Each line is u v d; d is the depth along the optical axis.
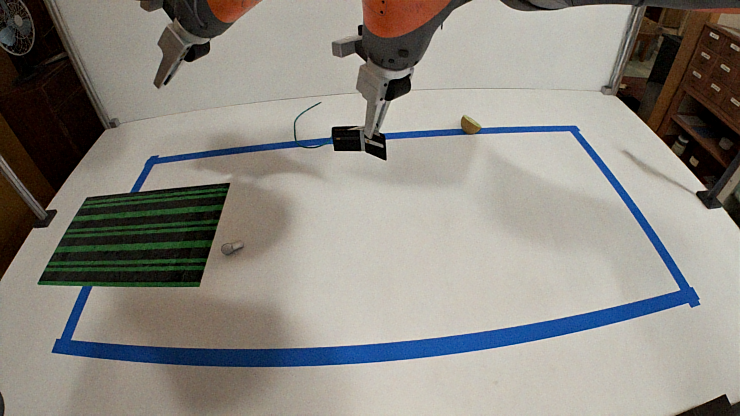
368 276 0.608
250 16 0.879
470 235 0.664
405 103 1.030
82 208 0.754
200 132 0.973
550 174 0.784
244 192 0.774
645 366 0.446
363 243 0.661
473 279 0.594
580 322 0.517
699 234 0.626
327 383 0.476
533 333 0.513
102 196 0.784
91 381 0.454
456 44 0.985
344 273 0.614
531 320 0.530
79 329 0.521
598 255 0.611
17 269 0.616
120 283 0.594
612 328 0.502
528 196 0.734
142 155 0.911
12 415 0.388
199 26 0.443
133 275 0.608
